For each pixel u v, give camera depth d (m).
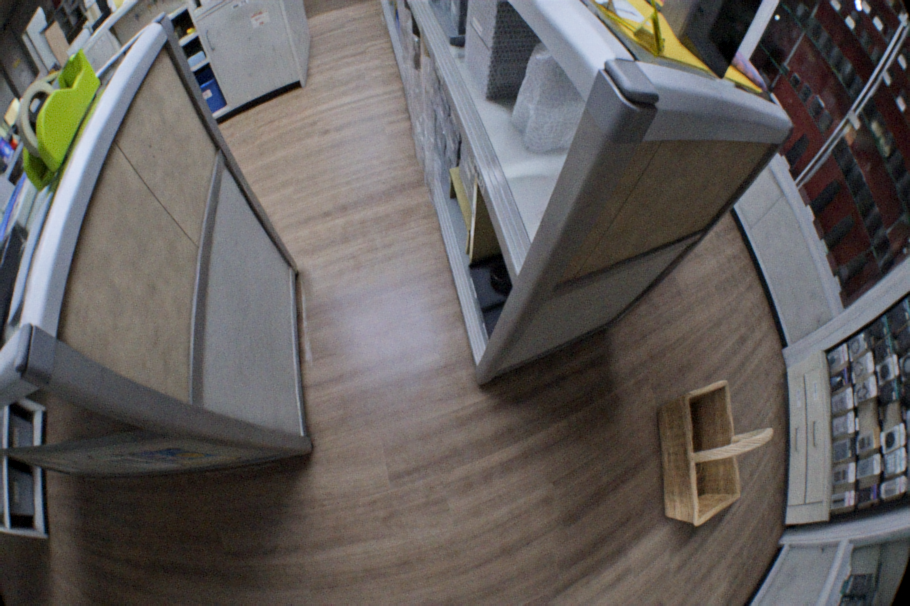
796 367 0.899
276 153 1.363
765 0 0.676
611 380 1.024
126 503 0.672
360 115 1.464
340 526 0.816
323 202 1.252
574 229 0.312
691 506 0.697
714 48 0.210
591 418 0.974
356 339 1.044
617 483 0.887
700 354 1.068
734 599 0.626
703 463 0.872
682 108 0.199
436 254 1.179
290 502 0.825
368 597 0.736
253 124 1.456
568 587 0.759
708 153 0.286
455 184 1.034
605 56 0.199
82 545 0.478
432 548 0.811
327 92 1.544
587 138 0.240
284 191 1.272
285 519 0.801
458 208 1.158
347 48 1.734
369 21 1.889
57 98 0.124
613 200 0.314
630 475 0.895
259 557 0.737
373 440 0.926
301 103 1.511
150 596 0.547
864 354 0.424
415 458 0.914
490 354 0.745
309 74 1.624
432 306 1.102
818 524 0.478
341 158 1.348
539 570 0.787
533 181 0.554
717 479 0.782
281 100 1.530
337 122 1.444
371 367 1.012
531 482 0.895
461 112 0.622
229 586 0.671
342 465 0.889
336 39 1.789
